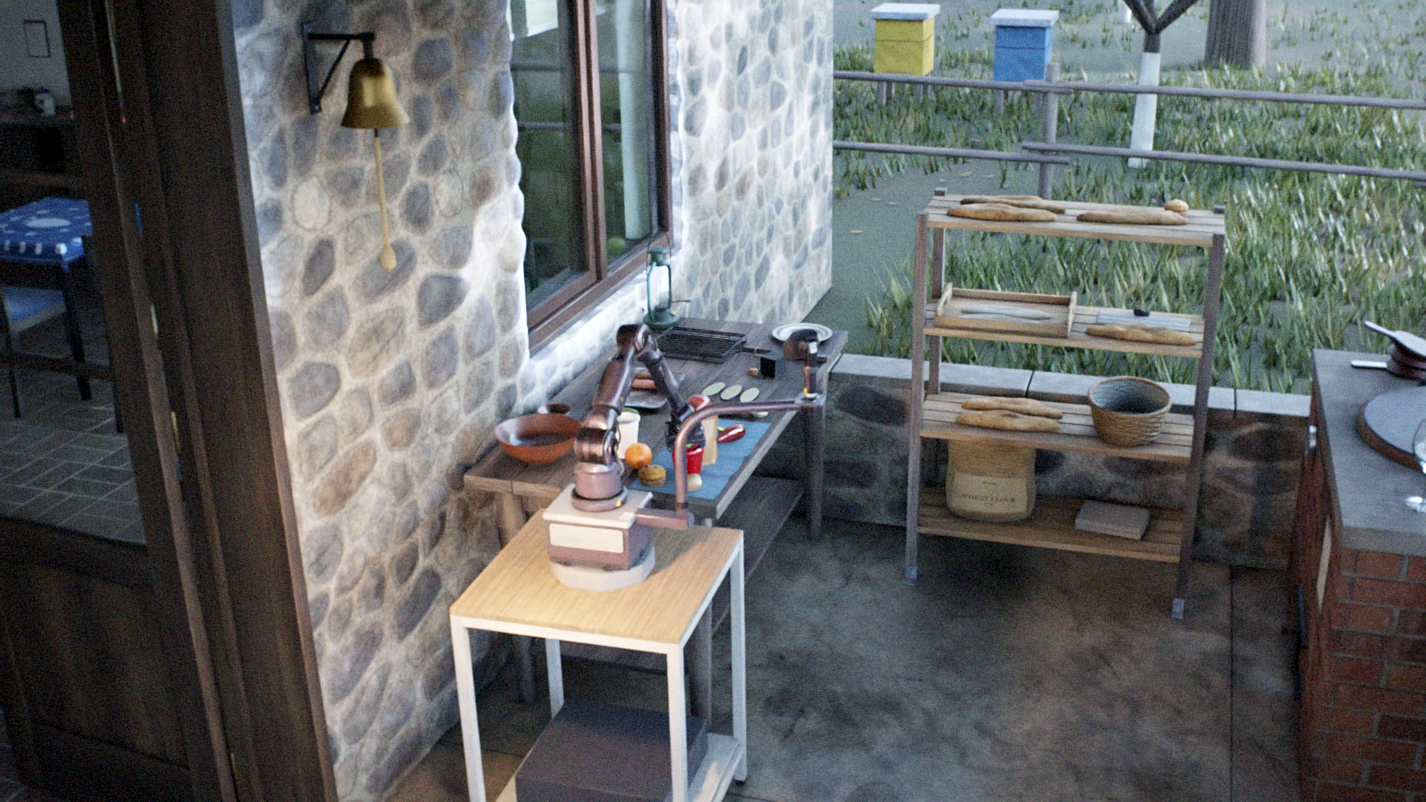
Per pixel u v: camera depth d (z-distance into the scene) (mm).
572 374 4756
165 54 2884
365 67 3072
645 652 4127
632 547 3311
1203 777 3852
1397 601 3472
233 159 2922
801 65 7049
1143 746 3993
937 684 4311
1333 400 4193
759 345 4885
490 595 3311
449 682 4104
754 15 6240
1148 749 3979
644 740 3635
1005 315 4653
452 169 3852
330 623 3473
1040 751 3983
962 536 4815
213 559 3297
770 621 4673
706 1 5624
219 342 3093
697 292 5876
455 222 3894
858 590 4856
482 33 3922
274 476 3175
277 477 3174
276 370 3163
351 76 3084
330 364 3367
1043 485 5077
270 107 3051
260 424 3136
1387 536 3415
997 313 4662
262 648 3367
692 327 5070
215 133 2913
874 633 4594
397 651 3802
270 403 3122
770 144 6662
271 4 3015
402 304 3668
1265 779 3834
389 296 3606
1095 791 3808
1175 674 4333
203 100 2895
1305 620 4138
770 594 4839
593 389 4521
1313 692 3762
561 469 3958
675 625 3178
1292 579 4657
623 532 3276
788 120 6917
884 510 5293
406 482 3751
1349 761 3657
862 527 5294
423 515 3878
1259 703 4175
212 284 3045
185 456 3233
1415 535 3394
